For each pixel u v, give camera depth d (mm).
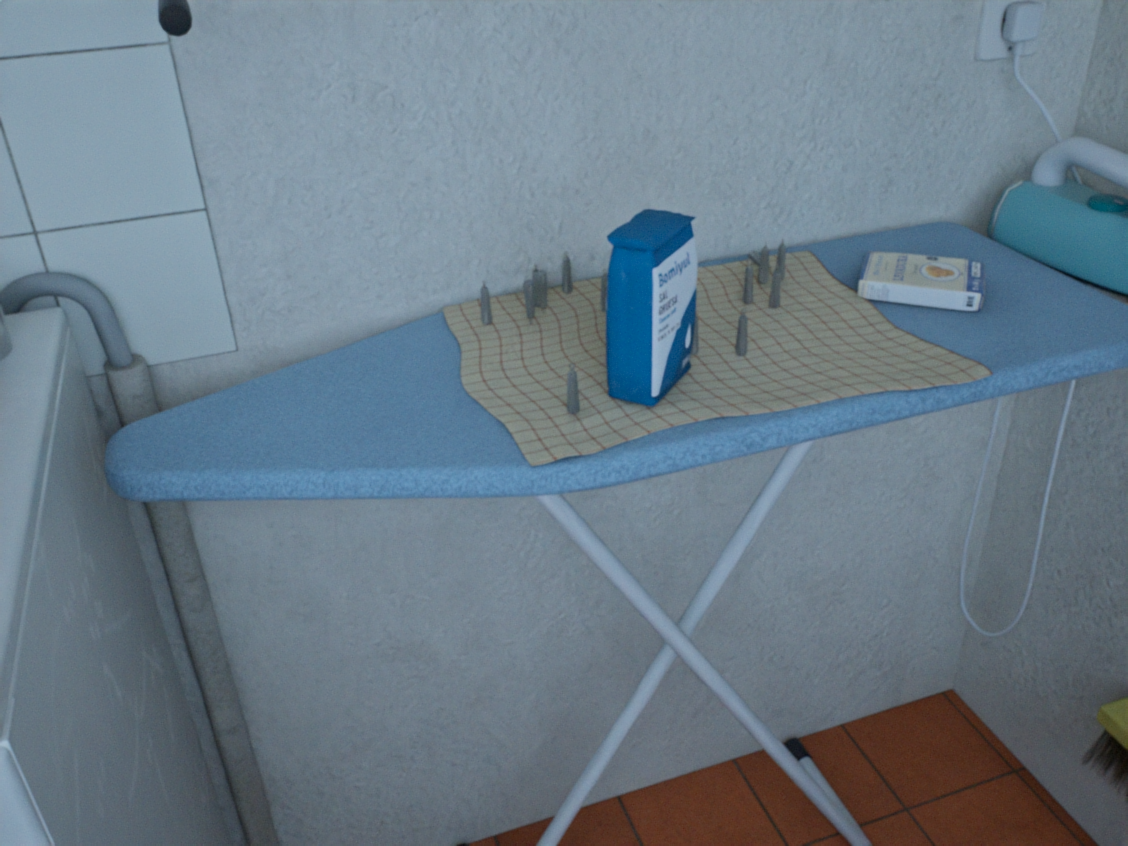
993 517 1566
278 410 895
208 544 1141
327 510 1171
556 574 1334
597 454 815
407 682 1337
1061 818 1530
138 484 817
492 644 1355
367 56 952
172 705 1075
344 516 1183
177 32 745
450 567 1270
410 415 879
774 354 949
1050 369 926
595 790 1570
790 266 1129
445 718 1391
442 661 1340
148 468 821
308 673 1275
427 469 808
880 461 1436
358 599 1246
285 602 1213
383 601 1261
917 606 1620
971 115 1209
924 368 916
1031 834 1509
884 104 1162
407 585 1261
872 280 1033
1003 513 1542
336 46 939
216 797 1270
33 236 925
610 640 1426
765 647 1544
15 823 534
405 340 1006
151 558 1125
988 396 916
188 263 983
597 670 1446
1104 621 1389
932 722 1698
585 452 814
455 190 1042
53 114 884
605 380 916
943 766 1620
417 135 1002
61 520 742
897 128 1183
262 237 999
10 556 611
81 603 750
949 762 1626
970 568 1619
